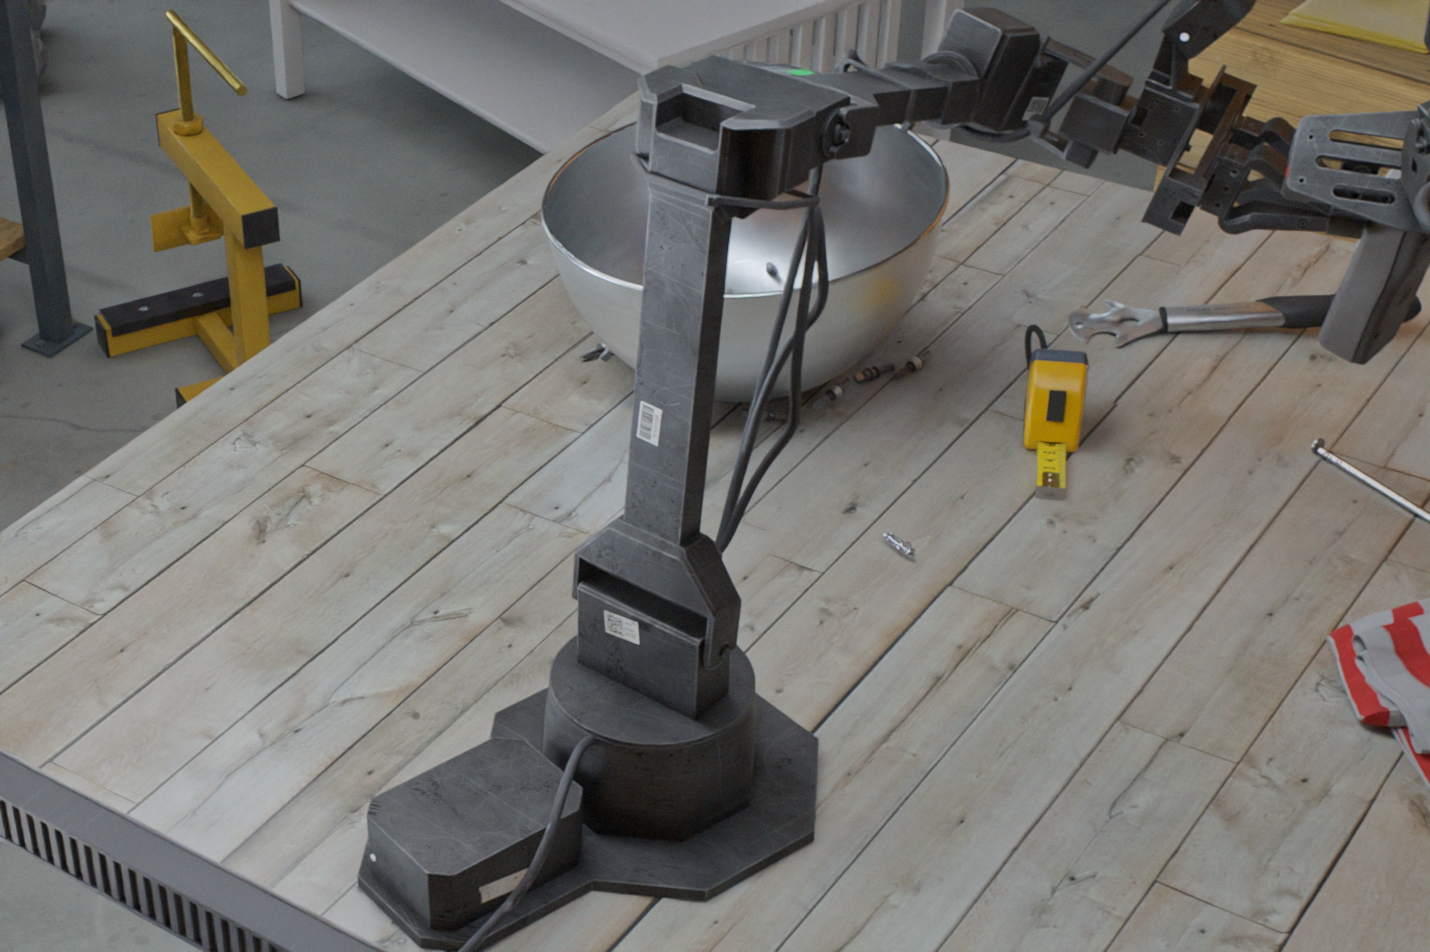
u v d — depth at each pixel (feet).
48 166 11.556
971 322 6.162
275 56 14.126
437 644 5.235
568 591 5.356
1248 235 6.421
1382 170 7.851
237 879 4.693
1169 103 4.681
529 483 5.712
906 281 5.561
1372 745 4.761
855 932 4.447
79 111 14.295
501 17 13.396
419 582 5.423
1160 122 4.712
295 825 4.793
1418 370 5.836
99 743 5.043
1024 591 5.240
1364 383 5.806
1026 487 5.556
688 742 4.510
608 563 4.532
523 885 4.405
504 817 4.507
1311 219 4.672
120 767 4.976
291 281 12.084
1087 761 4.782
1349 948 4.329
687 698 4.536
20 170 11.523
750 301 5.430
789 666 5.088
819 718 4.945
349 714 5.062
